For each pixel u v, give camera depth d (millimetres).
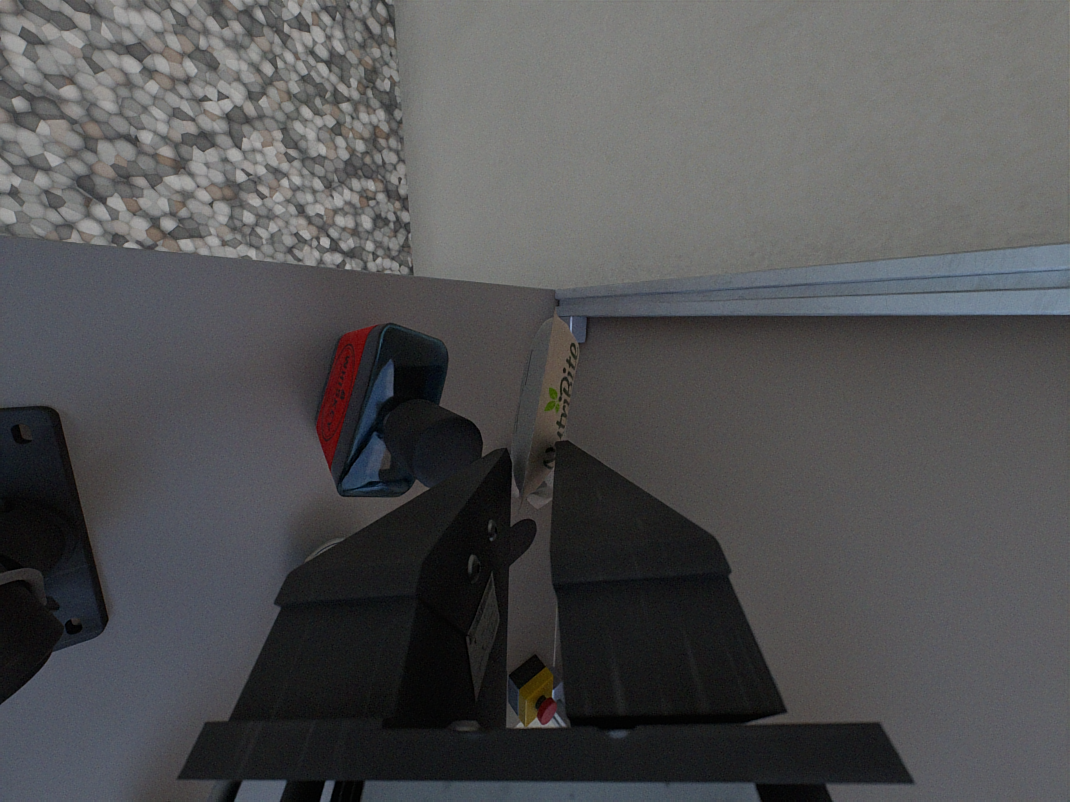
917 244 272
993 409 236
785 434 334
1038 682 237
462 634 68
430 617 56
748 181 354
